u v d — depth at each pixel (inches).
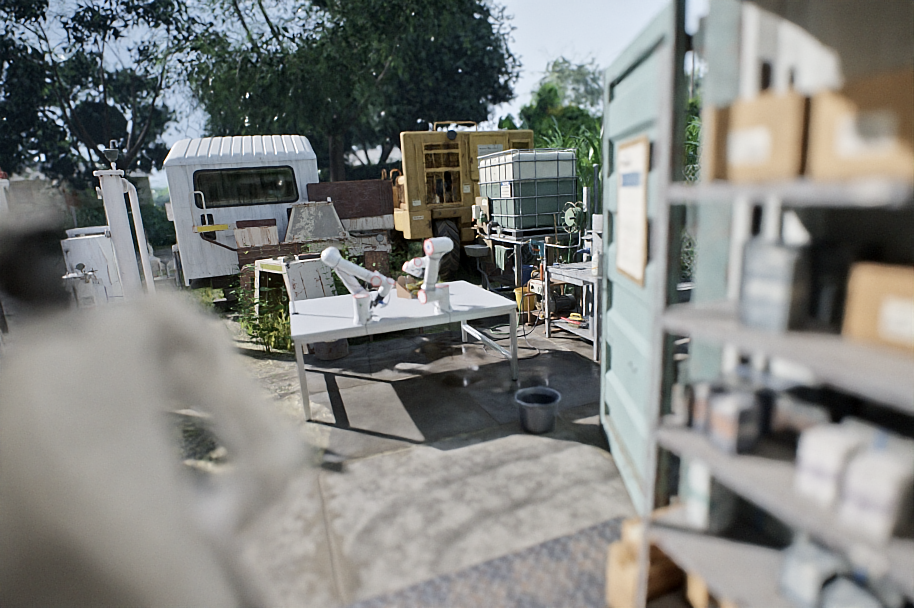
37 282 15.78
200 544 21.68
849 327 42.77
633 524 71.07
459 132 335.94
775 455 51.19
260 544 92.22
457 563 84.79
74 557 10.54
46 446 10.12
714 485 58.60
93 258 281.81
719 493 58.85
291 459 27.55
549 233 258.14
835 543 39.35
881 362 37.57
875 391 35.17
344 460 121.26
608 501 98.97
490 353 194.89
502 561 84.49
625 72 94.52
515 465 114.50
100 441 12.02
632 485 97.75
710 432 54.14
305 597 78.96
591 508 97.17
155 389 21.93
